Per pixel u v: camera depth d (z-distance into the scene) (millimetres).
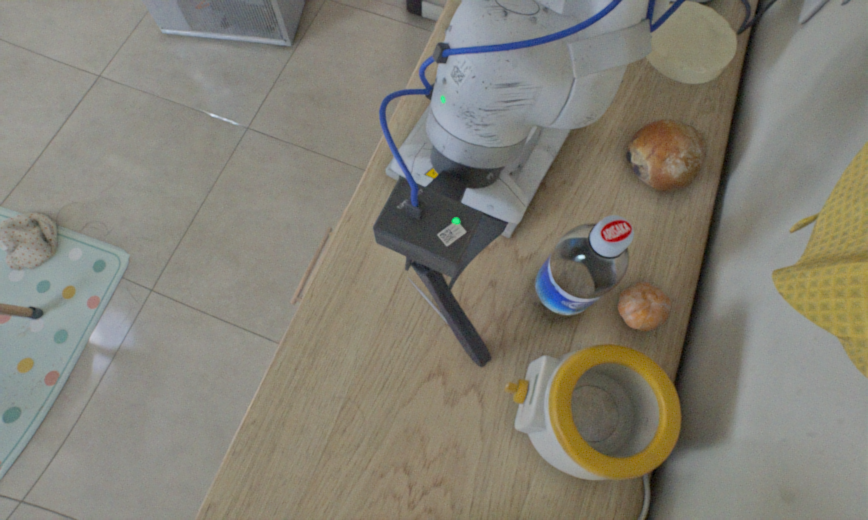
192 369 1465
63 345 1484
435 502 582
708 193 713
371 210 704
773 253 533
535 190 697
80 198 1646
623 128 748
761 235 572
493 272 674
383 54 1838
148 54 1841
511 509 579
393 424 610
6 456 1386
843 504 352
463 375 629
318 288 666
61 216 1625
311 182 1666
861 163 347
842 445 363
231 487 586
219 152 1703
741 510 434
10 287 1543
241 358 1476
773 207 567
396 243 370
